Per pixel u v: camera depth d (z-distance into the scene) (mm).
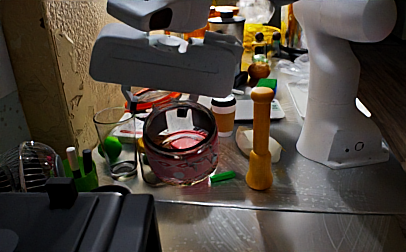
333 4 605
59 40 703
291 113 999
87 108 836
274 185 679
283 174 713
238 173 727
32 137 798
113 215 322
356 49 4925
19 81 733
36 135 791
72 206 322
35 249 269
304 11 688
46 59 695
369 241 517
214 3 2479
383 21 546
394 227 539
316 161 747
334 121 706
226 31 1152
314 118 732
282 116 944
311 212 602
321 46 687
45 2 648
